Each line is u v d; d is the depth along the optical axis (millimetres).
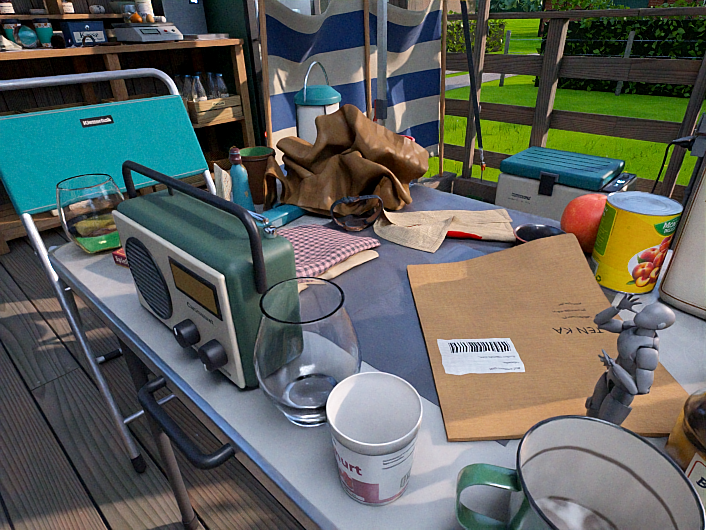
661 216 476
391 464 281
